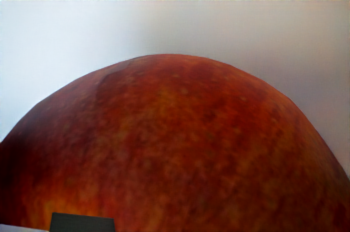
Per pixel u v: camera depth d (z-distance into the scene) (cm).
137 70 11.3
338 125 14.9
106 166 9.8
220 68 11.7
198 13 14.9
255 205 9.7
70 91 11.5
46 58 16.2
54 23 15.9
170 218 9.5
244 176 9.9
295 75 14.8
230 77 11.5
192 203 9.6
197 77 11.1
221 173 9.8
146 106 10.4
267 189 9.9
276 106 11.4
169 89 10.7
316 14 14.2
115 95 10.7
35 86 16.6
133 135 10.0
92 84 11.3
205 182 9.7
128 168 9.7
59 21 15.9
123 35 15.5
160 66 11.4
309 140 11.3
